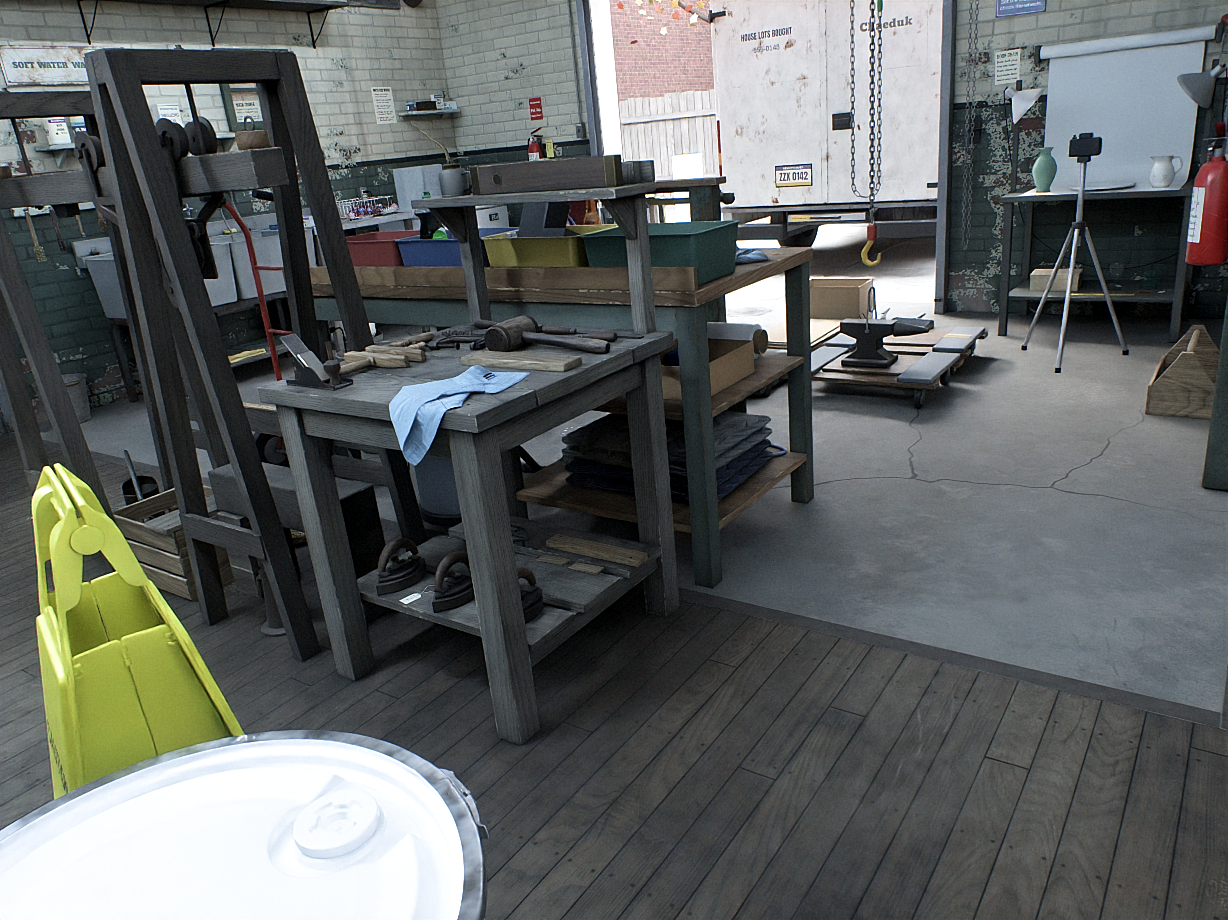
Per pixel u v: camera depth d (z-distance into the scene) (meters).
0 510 3.840
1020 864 1.573
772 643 2.308
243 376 5.888
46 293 5.154
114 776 0.816
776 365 2.865
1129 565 2.511
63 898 0.690
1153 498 2.899
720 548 2.851
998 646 2.201
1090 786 1.732
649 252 2.215
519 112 7.102
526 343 2.231
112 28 5.271
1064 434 3.510
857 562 2.678
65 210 2.727
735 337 2.930
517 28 6.854
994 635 2.248
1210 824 1.617
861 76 6.708
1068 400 3.888
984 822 1.672
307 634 2.444
